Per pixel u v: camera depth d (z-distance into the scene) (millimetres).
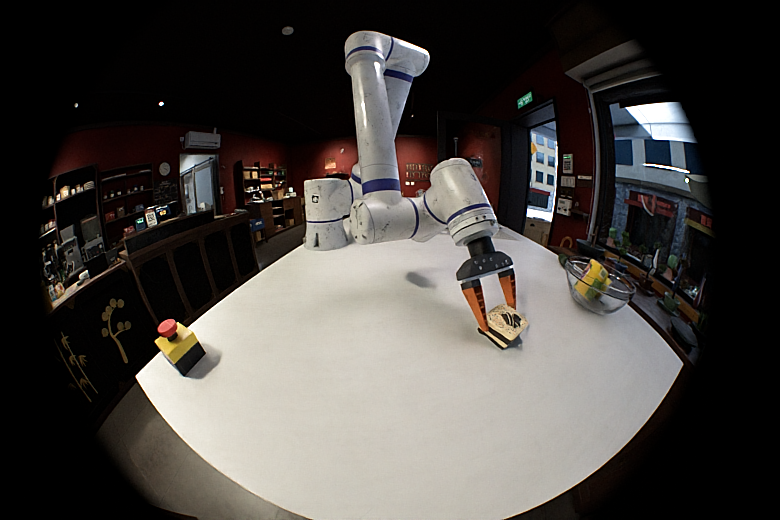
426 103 2679
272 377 219
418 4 544
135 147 880
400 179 5492
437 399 198
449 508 59
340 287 482
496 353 259
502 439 123
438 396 202
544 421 121
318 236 752
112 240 818
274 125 3339
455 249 773
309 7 523
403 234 408
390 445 142
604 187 634
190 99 1151
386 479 102
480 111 2460
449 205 340
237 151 3266
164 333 156
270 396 188
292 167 5716
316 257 680
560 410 123
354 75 340
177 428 81
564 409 121
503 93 1598
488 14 459
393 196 380
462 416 168
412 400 200
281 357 258
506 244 863
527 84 1071
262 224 3650
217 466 67
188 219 1135
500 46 815
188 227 1146
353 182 739
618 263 467
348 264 622
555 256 699
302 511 54
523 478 63
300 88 1979
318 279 520
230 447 100
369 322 356
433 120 3539
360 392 214
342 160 5479
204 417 120
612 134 469
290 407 179
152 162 1234
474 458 111
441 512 56
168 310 921
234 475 68
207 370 194
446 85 1933
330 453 129
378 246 801
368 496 82
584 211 836
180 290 1069
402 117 3523
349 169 5562
